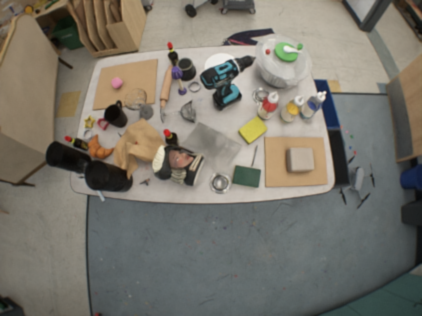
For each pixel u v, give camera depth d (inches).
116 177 22.84
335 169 41.36
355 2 70.52
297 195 25.13
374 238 38.68
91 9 61.93
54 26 75.78
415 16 71.79
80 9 55.95
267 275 40.82
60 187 55.52
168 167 23.88
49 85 57.42
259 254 43.75
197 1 76.94
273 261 42.36
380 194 44.11
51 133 52.75
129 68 36.51
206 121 31.06
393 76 60.83
